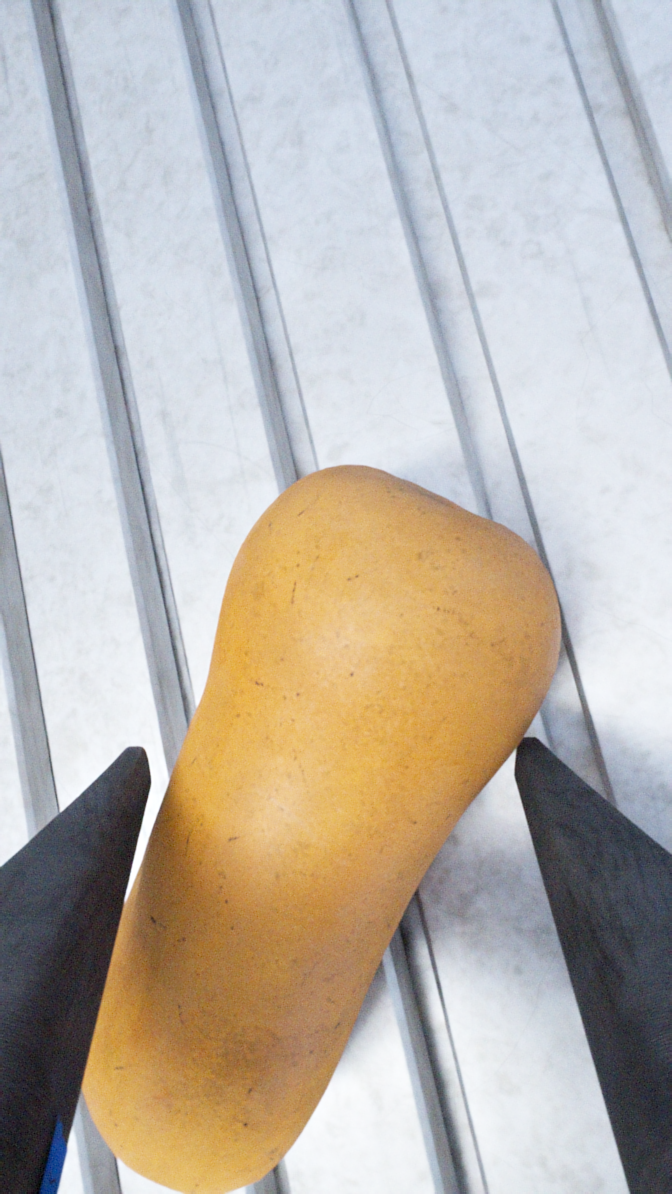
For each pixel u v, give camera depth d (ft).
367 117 0.601
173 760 0.617
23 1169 0.277
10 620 0.694
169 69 0.668
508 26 0.568
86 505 0.659
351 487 0.404
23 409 0.691
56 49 0.758
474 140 0.570
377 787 0.389
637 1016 0.305
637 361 0.519
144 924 0.443
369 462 0.577
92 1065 0.453
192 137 0.654
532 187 0.553
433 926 0.533
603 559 0.516
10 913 0.349
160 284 0.653
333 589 0.375
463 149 0.572
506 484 0.581
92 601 0.649
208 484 0.621
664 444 0.509
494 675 0.380
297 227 0.613
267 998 0.413
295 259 0.612
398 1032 0.535
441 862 0.535
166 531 0.631
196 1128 0.421
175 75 0.665
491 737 0.395
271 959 0.409
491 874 0.523
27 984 0.317
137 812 0.447
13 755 0.663
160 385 0.644
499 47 0.569
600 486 0.520
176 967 0.422
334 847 0.398
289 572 0.389
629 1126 0.302
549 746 0.522
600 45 0.584
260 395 0.615
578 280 0.536
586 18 0.589
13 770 0.662
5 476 0.696
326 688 0.378
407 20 0.596
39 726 0.692
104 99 0.689
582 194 0.540
